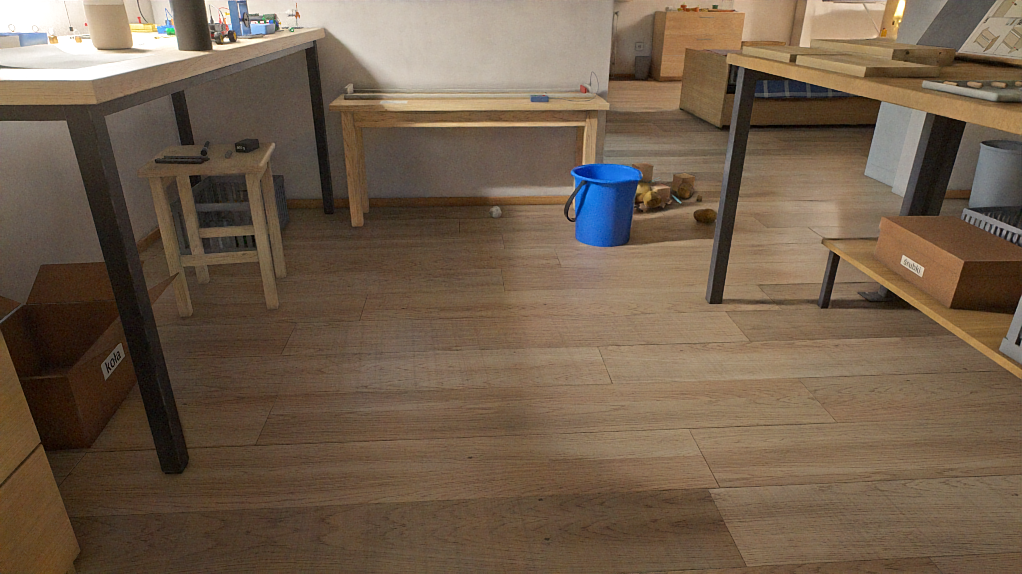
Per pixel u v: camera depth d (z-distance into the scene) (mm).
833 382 1613
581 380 1613
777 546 1128
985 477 1294
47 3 1901
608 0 2653
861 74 1226
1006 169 2790
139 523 1168
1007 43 1447
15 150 1750
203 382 1596
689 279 2198
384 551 1112
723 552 1114
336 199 2903
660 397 1546
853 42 1615
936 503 1226
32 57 1219
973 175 3086
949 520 1186
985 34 1517
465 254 2399
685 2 7524
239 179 2654
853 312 1974
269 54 1950
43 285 1616
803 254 2420
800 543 1134
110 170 1048
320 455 1345
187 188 2007
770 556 1108
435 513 1195
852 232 2652
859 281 2190
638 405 1516
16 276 1742
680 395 1555
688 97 5354
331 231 2626
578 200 2468
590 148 2614
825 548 1124
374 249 2442
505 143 2866
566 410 1495
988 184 2862
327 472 1297
